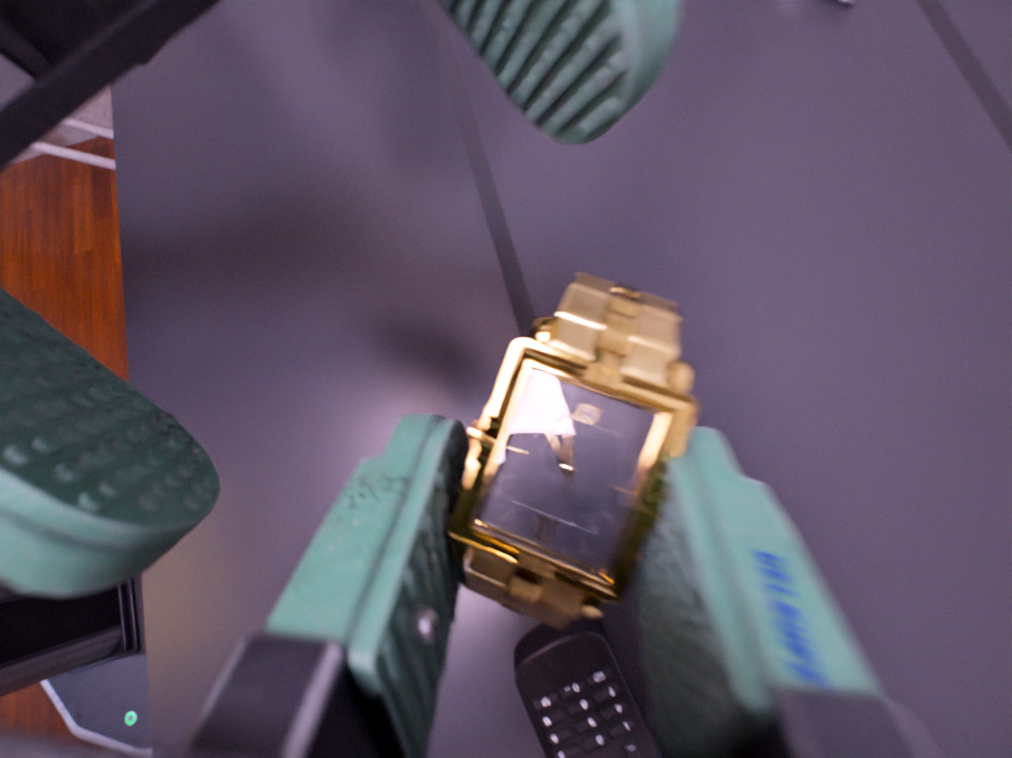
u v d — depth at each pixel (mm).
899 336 253
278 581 260
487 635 242
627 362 72
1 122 68
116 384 76
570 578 71
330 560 55
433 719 70
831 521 237
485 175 304
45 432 55
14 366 59
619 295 81
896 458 240
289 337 294
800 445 246
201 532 272
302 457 275
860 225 269
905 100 284
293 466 274
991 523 229
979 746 210
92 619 713
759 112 293
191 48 358
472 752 231
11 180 1364
